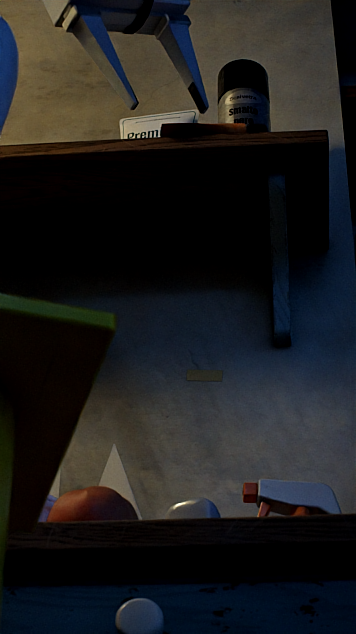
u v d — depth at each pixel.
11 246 1.861
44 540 1.145
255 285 1.819
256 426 1.697
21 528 0.965
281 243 1.766
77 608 1.133
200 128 1.726
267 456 1.671
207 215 1.798
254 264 1.839
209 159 1.724
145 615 1.084
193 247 1.844
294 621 1.103
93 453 1.705
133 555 1.135
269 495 1.527
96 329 0.800
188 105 2.018
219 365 1.755
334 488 1.635
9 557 1.148
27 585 1.157
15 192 1.785
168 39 1.484
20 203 1.799
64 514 1.218
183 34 1.484
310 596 1.113
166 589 1.133
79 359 0.821
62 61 2.101
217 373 1.748
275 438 1.684
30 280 1.867
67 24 1.441
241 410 1.713
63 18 1.452
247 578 1.136
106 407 1.740
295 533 1.120
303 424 1.690
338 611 1.103
